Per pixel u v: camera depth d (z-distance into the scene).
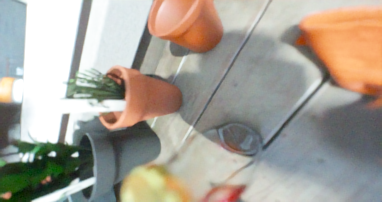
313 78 0.116
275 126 0.132
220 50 0.182
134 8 0.180
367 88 0.092
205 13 0.126
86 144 0.232
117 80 0.204
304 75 0.120
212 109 0.183
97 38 0.171
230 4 0.177
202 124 0.193
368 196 0.092
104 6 0.159
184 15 0.181
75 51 0.266
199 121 0.197
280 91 0.132
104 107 0.131
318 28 0.097
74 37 0.217
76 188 0.153
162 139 0.253
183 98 0.224
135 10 0.182
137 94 0.135
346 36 0.089
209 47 0.184
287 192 0.122
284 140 0.126
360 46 0.087
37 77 0.213
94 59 0.182
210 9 0.129
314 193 0.110
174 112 0.236
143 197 0.050
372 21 0.078
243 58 0.160
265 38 0.145
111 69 0.170
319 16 0.100
